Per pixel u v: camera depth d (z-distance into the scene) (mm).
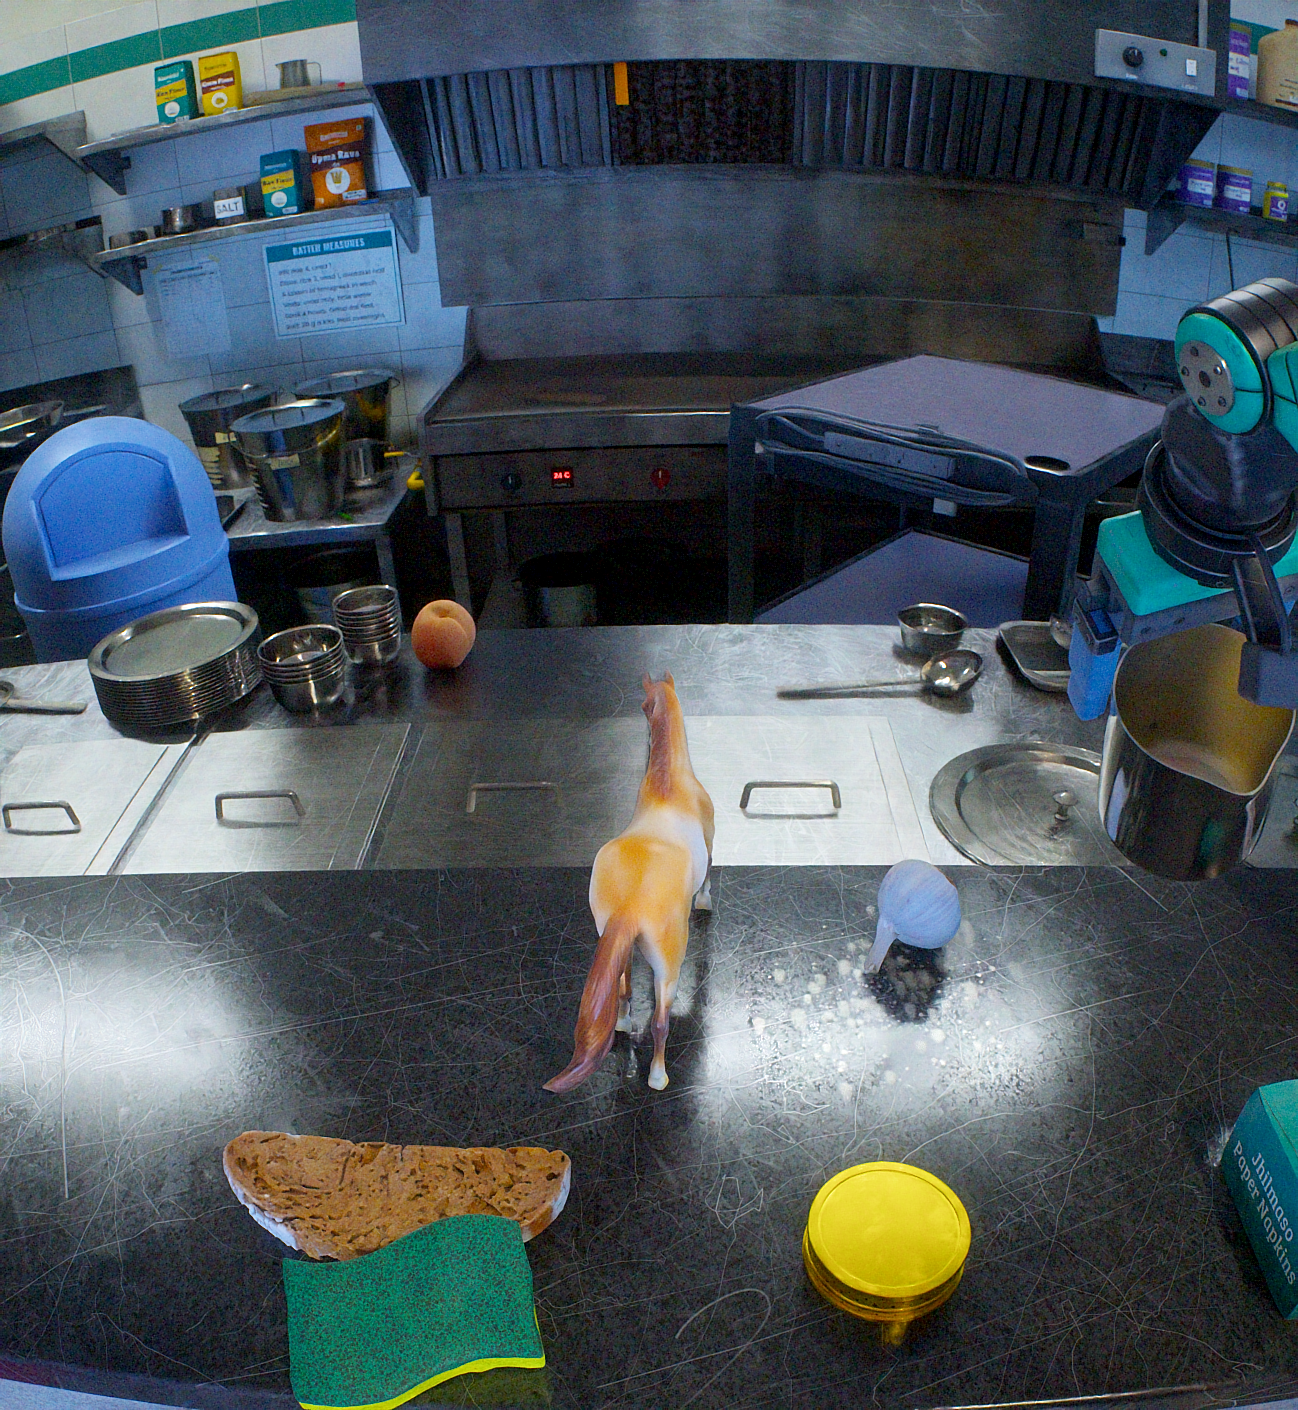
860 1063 596
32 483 1854
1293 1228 441
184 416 2821
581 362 2813
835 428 1505
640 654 1318
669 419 2288
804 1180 539
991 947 662
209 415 2724
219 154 2561
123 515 1969
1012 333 2755
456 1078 604
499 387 2616
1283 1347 436
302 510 2590
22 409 2766
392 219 2515
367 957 686
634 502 2454
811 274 2739
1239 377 254
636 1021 631
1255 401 255
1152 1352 445
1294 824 1004
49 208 2632
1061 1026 607
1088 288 2669
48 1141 577
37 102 2409
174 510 2018
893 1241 483
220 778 1140
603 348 2886
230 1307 494
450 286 2814
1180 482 311
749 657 1300
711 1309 486
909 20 1809
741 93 2261
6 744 1265
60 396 3007
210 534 2070
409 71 1947
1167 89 1818
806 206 2613
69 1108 596
